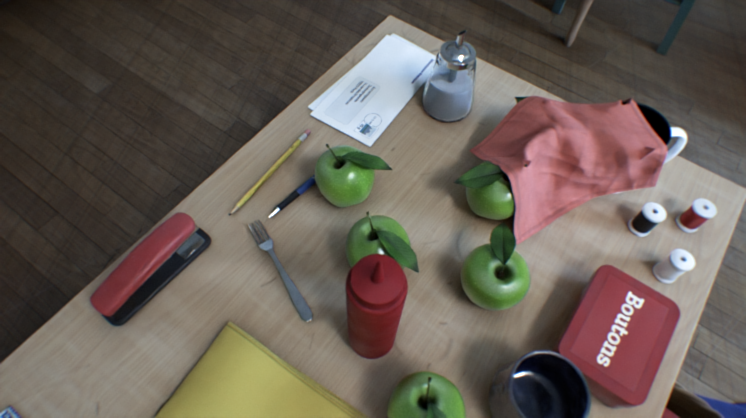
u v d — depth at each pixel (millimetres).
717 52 1928
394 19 860
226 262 612
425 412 457
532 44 1930
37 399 524
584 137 607
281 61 1853
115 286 541
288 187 672
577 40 1947
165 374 540
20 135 1642
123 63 1828
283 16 1987
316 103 752
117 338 560
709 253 632
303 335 566
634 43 1945
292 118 737
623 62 1887
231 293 591
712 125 1728
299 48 1890
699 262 625
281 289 595
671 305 543
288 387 523
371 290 409
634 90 1810
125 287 541
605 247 634
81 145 1625
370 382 540
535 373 539
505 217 618
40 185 1540
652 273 616
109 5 2000
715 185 689
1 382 532
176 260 603
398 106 750
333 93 762
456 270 613
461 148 714
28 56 1838
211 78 1798
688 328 580
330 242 629
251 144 710
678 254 583
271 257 606
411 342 564
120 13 1976
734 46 1948
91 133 1652
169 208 1506
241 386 511
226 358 526
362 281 413
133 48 1871
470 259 556
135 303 569
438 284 602
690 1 1720
